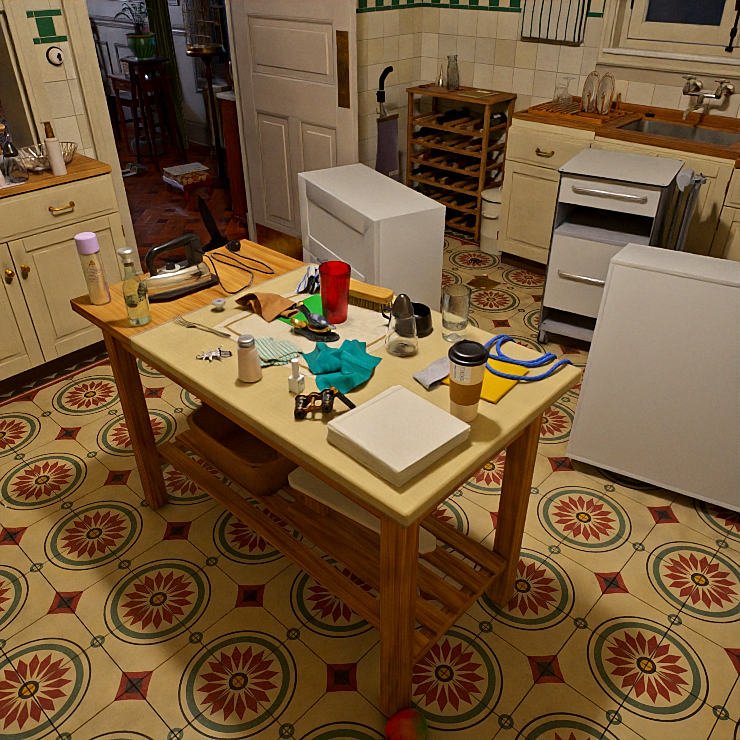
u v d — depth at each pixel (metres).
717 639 1.905
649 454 2.333
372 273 2.790
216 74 6.234
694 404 2.206
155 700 1.761
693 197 2.756
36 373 3.048
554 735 1.677
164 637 1.922
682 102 3.544
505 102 4.249
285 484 2.132
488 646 1.891
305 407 1.431
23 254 2.740
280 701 1.757
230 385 1.540
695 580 2.082
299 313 1.833
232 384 1.544
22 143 3.017
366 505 1.416
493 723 1.703
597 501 2.382
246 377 1.535
